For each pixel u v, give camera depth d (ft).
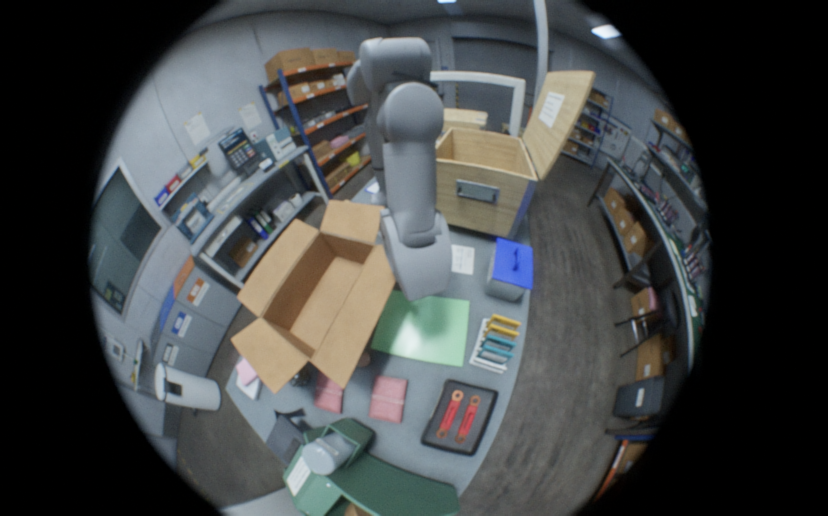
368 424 0.977
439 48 7.104
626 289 2.844
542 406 2.174
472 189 1.424
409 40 0.318
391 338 1.361
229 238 4.818
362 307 1.064
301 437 0.700
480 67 7.272
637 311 2.125
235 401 1.004
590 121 5.658
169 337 1.940
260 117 4.182
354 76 0.713
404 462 0.754
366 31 5.380
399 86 0.412
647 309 1.681
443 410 0.982
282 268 1.408
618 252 3.671
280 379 0.760
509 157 1.913
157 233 2.043
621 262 3.418
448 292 1.566
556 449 1.337
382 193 1.747
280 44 2.720
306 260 1.572
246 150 3.841
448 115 2.400
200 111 1.979
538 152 1.124
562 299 3.474
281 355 0.910
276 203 5.684
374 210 1.472
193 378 2.120
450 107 11.018
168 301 2.280
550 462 1.162
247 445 1.879
